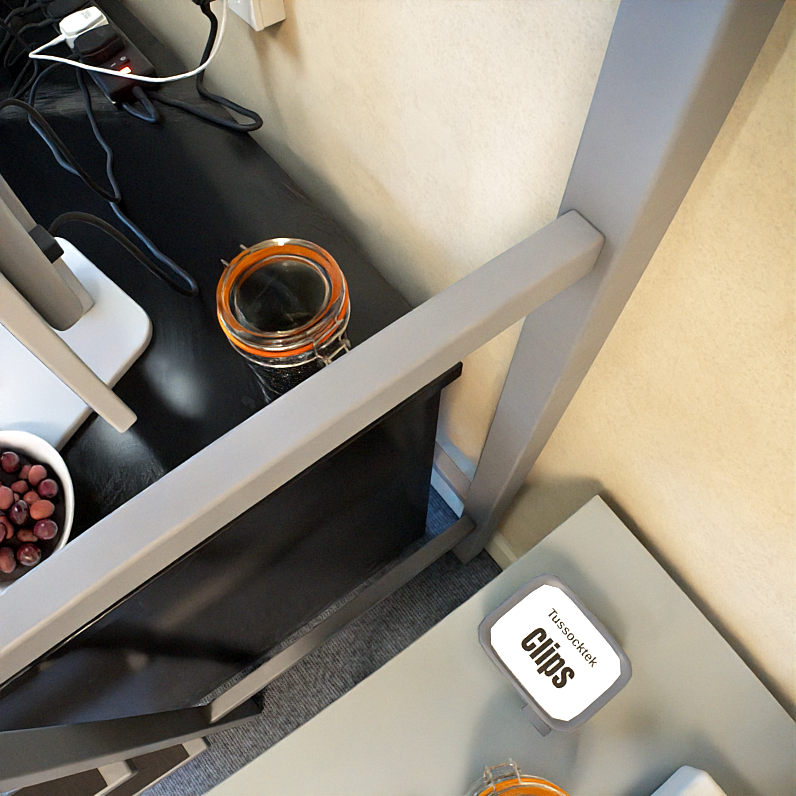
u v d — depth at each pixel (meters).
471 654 0.545
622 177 0.269
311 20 0.543
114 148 0.638
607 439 0.581
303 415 0.263
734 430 0.416
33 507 0.439
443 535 0.896
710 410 0.427
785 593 0.471
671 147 0.237
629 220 0.283
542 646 0.502
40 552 0.439
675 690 0.533
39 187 0.617
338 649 1.139
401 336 0.278
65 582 0.233
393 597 1.179
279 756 0.507
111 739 0.519
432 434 0.690
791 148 0.257
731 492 0.461
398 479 0.747
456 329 0.280
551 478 0.756
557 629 0.507
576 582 0.571
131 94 0.656
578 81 0.341
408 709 0.526
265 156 0.631
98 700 0.664
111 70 0.637
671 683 0.535
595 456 0.623
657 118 0.231
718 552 0.527
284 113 0.747
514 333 0.610
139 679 0.706
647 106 0.231
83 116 0.660
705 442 0.453
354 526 0.789
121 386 0.528
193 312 0.557
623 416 0.532
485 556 1.211
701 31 0.189
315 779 0.500
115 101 0.650
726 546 0.510
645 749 0.513
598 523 0.592
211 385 0.530
